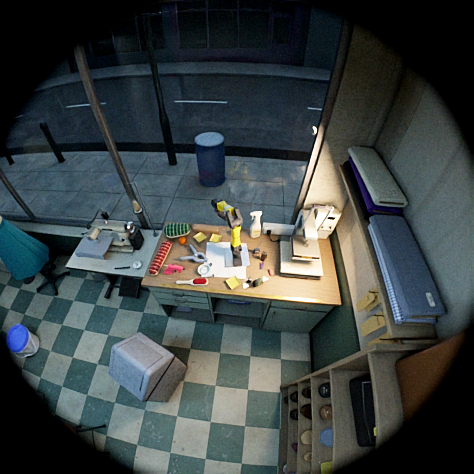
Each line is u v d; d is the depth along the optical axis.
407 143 0.975
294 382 1.510
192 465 1.564
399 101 1.023
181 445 1.664
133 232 1.926
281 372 2.055
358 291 1.376
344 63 1.009
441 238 0.750
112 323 2.324
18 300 2.423
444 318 0.687
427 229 0.831
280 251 1.758
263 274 1.710
